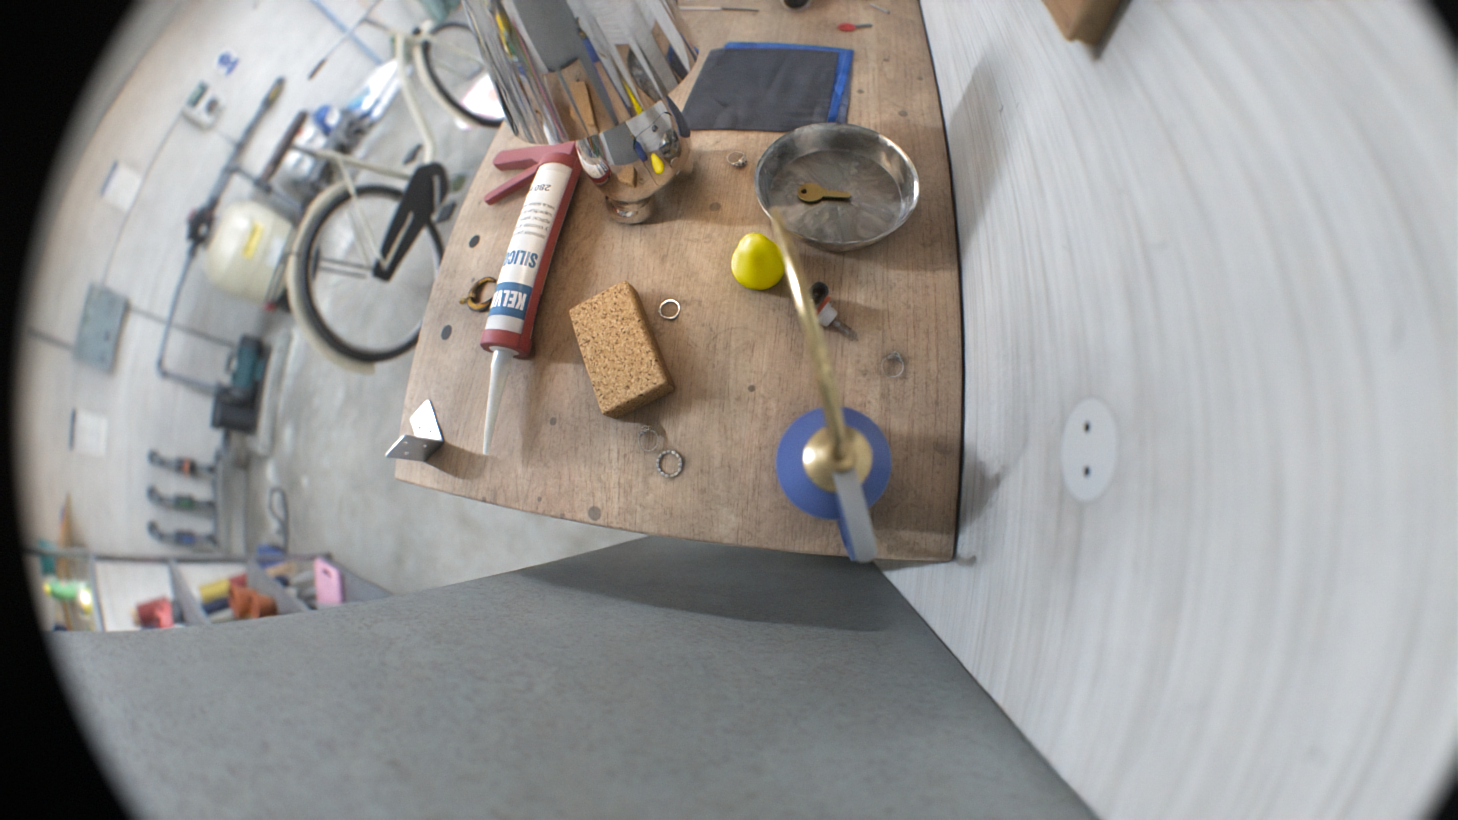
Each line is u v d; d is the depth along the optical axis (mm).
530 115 217
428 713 127
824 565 704
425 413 393
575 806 105
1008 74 236
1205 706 71
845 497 228
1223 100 68
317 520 1342
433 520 1300
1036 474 225
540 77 190
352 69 1571
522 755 126
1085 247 176
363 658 143
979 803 120
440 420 393
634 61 207
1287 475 64
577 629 288
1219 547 87
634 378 353
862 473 248
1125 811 81
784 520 355
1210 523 93
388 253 1115
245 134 893
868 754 166
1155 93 101
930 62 437
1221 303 92
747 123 424
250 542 1364
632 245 408
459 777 97
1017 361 262
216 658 61
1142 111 112
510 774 111
